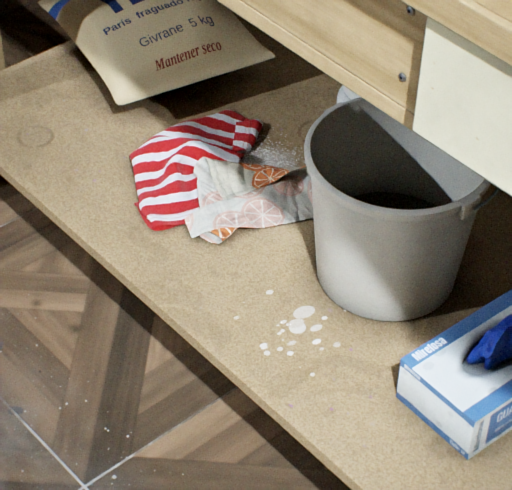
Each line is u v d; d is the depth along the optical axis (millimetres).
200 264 1802
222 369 1682
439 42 1056
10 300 1970
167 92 2076
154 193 1877
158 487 1734
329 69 1212
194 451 1776
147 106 2050
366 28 1147
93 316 1950
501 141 1051
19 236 2069
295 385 1651
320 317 1735
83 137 1992
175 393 1847
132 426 1805
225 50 2025
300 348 1695
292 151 1978
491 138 1059
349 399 1637
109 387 1853
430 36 1060
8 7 2519
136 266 1797
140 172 1915
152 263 1801
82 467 1755
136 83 1973
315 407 1626
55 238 2067
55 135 1995
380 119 1751
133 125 2015
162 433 1797
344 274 1692
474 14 1000
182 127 1986
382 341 1707
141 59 1984
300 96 2075
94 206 1882
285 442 1790
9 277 2004
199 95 2072
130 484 1737
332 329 1720
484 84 1038
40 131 2001
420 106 1107
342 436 1595
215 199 1884
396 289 1679
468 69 1044
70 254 2042
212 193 1890
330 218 1643
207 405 1835
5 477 1742
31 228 2083
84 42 2039
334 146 1741
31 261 2030
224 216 1849
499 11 995
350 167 1782
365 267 1660
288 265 1803
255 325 1722
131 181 1922
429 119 1106
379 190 1820
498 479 1556
